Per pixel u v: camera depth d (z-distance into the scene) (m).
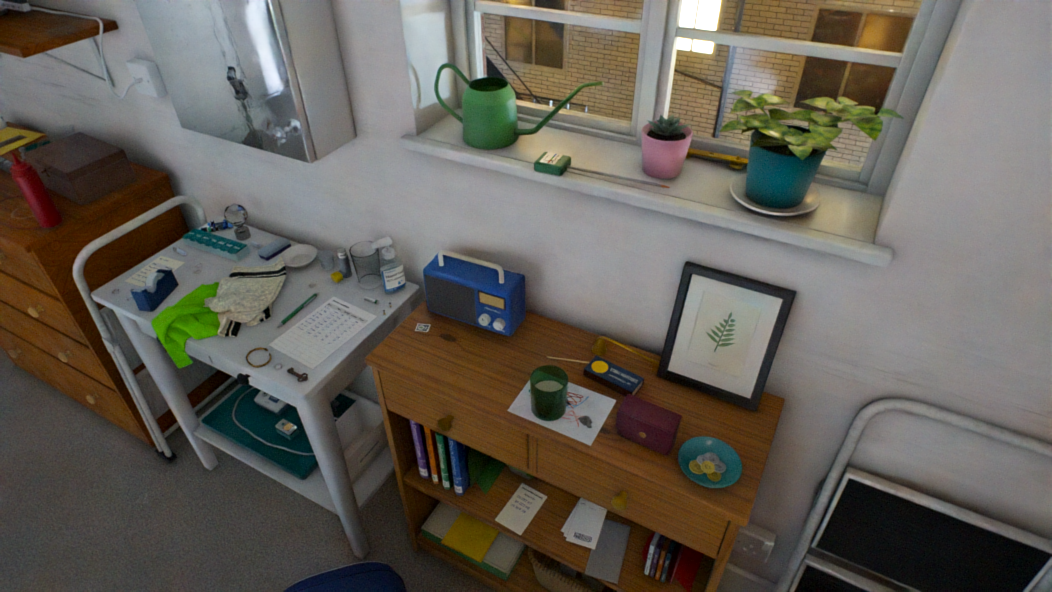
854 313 1.103
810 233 1.044
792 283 1.130
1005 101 0.829
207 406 2.350
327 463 1.567
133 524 1.980
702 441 1.163
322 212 1.702
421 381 1.320
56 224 1.712
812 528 1.363
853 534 1.315
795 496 1.424
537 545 1.496
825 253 1.068
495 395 1.284
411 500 1.734
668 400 1.260
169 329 1.527
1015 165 0.864
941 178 0.918
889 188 1.073
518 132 1.313
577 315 1.443
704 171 1.216
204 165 1.858
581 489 1.258
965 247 0.954
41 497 2.066
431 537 1.813
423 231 1.543
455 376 1.328
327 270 1.698
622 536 1.501
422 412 1.399
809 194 1.115
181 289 1.652
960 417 1.100
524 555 1.785
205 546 1.916
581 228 1.296
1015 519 1.176
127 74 1.791
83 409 2.356
